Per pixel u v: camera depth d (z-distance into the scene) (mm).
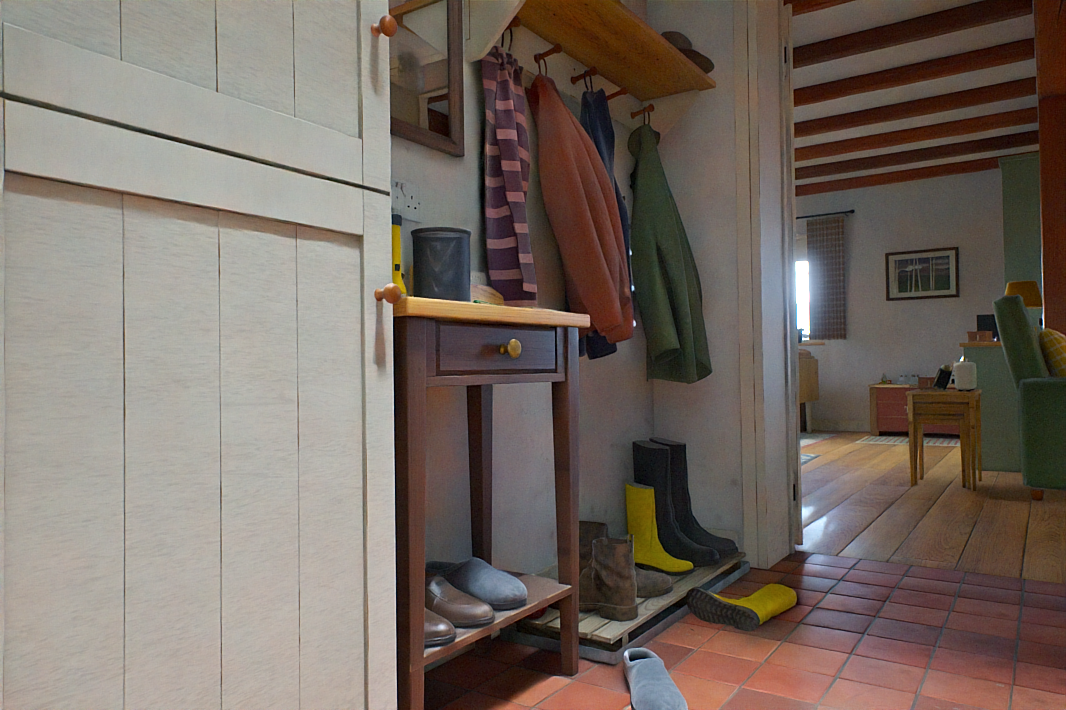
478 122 1968
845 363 7736
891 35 4049
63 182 840
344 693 1151
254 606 1025
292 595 1076
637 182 2590
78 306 849
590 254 1943
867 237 7631
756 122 2586
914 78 4586
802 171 6929
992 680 1658
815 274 7786
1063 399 3678
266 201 1046
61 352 833
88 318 857
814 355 7903
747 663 1759
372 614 1190
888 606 2158
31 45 811
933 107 5158
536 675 1706
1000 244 7013
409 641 1267
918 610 2122
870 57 4485
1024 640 1894
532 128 2177
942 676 1678
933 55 4477
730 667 1737
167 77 933
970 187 7146
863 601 2207
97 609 859
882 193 7559
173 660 931
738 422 2626
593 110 2260
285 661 1064
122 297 889
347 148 1170
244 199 1018
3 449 779
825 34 4161
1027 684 1635
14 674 791
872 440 6723
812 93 4909
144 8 920
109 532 871
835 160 6736
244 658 1011
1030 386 3757
